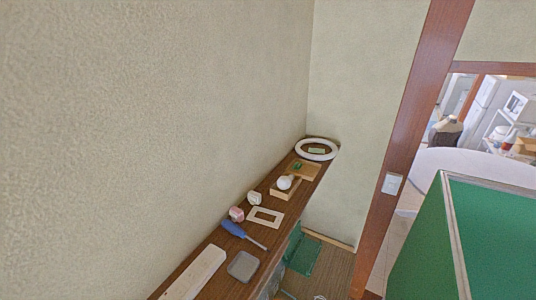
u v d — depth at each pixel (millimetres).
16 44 256
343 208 1396
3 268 292
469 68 799
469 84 4466
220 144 627
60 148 314
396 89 950
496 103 2904
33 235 311
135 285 486
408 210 2418
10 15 247
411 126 979
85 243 374
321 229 1587
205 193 621
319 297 1114
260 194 788
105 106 351
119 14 337
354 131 1131
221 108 594
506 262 814
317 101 1159
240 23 579
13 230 292
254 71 687
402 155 1055
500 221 764
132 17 354
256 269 570
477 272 890
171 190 511
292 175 900
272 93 823
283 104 931
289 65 891
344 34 956
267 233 682
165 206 506
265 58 724
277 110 894
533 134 2764
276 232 684
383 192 1195
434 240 620
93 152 352
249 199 793
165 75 428
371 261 1470
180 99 472
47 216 320
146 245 486
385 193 1191
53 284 347
